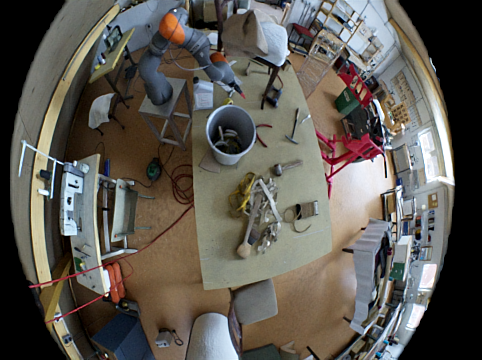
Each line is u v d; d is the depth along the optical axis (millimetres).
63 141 1184
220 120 848
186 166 1730
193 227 1609
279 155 1005
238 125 890
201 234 849
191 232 1596
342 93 2037
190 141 1795
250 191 914
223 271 819
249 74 1128
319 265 1674
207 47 608
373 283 967
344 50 2058
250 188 911
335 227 1812
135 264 1409
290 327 1443
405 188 2048
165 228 1563
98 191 1492
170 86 1061
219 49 712
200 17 1768
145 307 1294
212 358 687
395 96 1932
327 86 2420
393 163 2544
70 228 542
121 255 1394
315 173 1019
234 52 686
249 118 766
